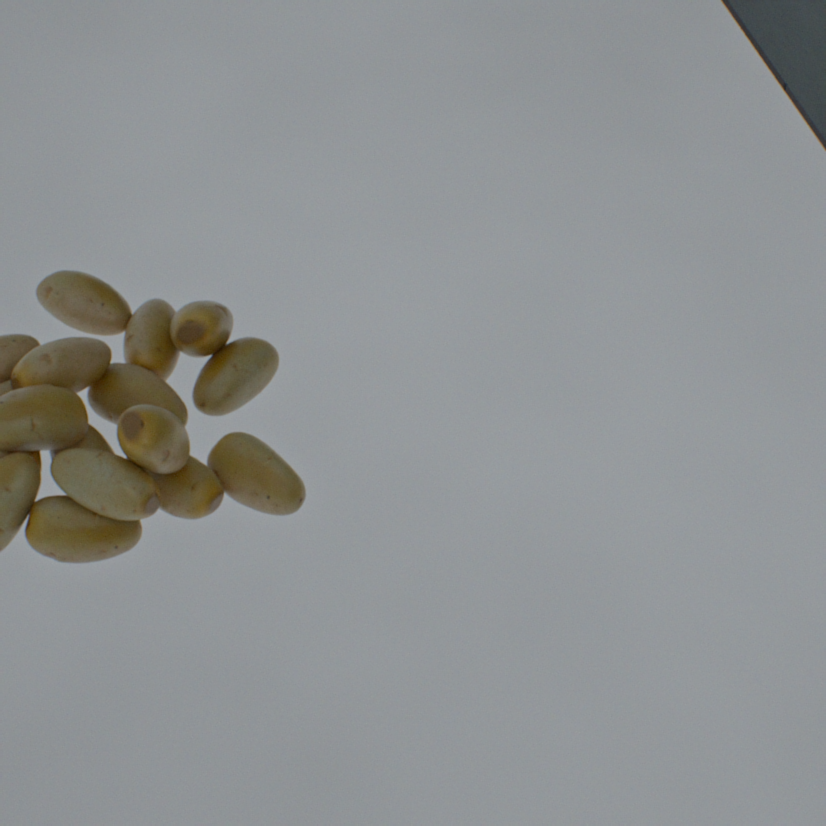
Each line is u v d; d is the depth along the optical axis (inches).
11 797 80.31
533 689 85.08
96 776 81.13
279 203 101.93
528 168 104.77
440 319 97.78
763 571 89.74
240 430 92.65
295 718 83.41
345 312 97.64
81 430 87.09
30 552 87.65
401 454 92.43
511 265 100.36
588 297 99.36
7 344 90.90
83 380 88.88
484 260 100.45
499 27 111.57
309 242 100.39
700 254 101.73
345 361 95.69
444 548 89.30
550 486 91.87
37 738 82.02
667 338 98.03
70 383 88.44
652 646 86.85
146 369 90.92
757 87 109.91
